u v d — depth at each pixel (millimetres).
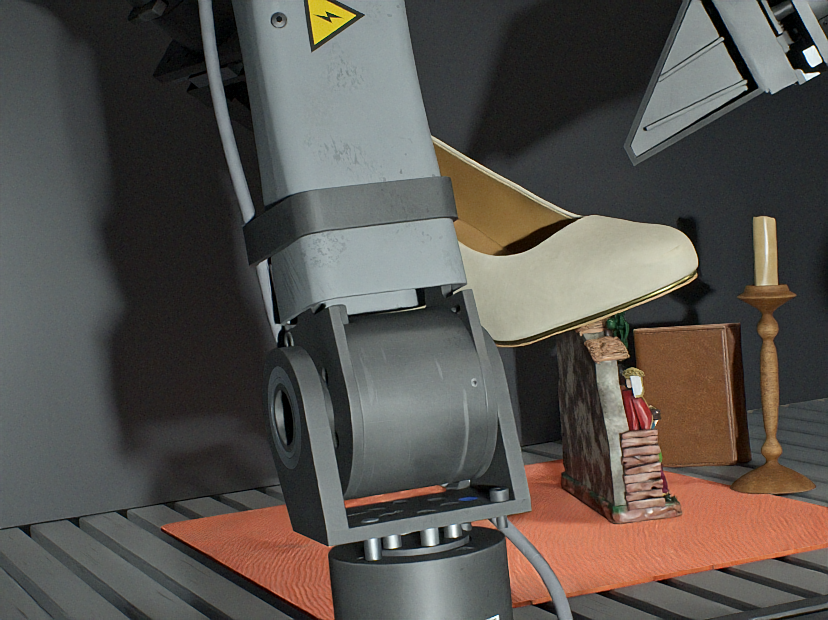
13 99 1453
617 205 1650
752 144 1699
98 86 1477
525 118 1614
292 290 676
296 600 1092
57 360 1471
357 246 661
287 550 1246
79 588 1202
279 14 676
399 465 655
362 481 653
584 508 1291
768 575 1049
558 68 1625
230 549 1269
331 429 659
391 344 656
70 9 1467
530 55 1614
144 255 1495
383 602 641
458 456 663
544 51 1619
